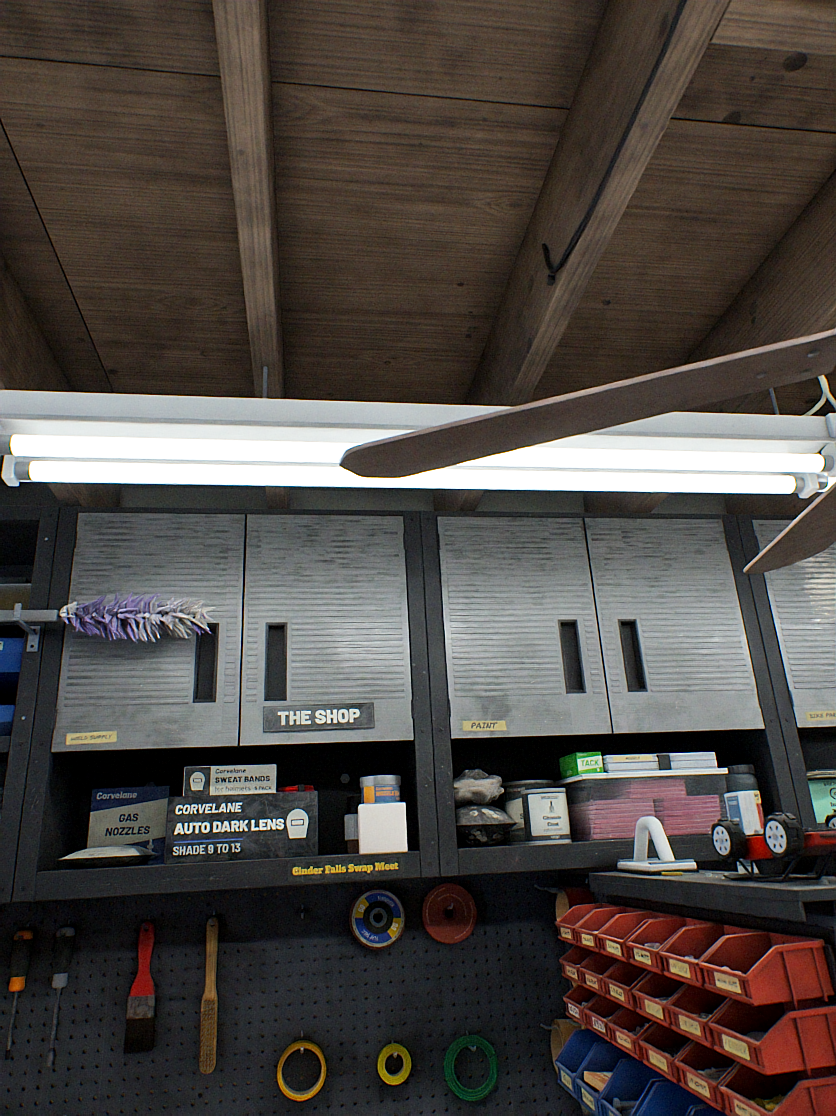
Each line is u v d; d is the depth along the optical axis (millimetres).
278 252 1136
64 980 1450
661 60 696
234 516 1529
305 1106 1460
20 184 1026
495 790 1511
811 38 703
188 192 1051
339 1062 1493
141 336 1335
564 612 1553
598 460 1097
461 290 1265
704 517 1680
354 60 887
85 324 1302
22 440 983
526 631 1528
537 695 1486
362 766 1687
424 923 1578
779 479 1212
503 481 1146
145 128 956
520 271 1175
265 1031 1494
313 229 1125
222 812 1388
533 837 1435
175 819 1371
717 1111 906
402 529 1570
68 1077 1425
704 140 1014
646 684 1523
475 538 1584
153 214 1084
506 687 1481
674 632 1573
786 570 1662
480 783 1498
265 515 1539
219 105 932
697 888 989
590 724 1480
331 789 1661
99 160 996
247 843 1377
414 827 1580
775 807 1496
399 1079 1471
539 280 1079
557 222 1003
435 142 996
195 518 1515
